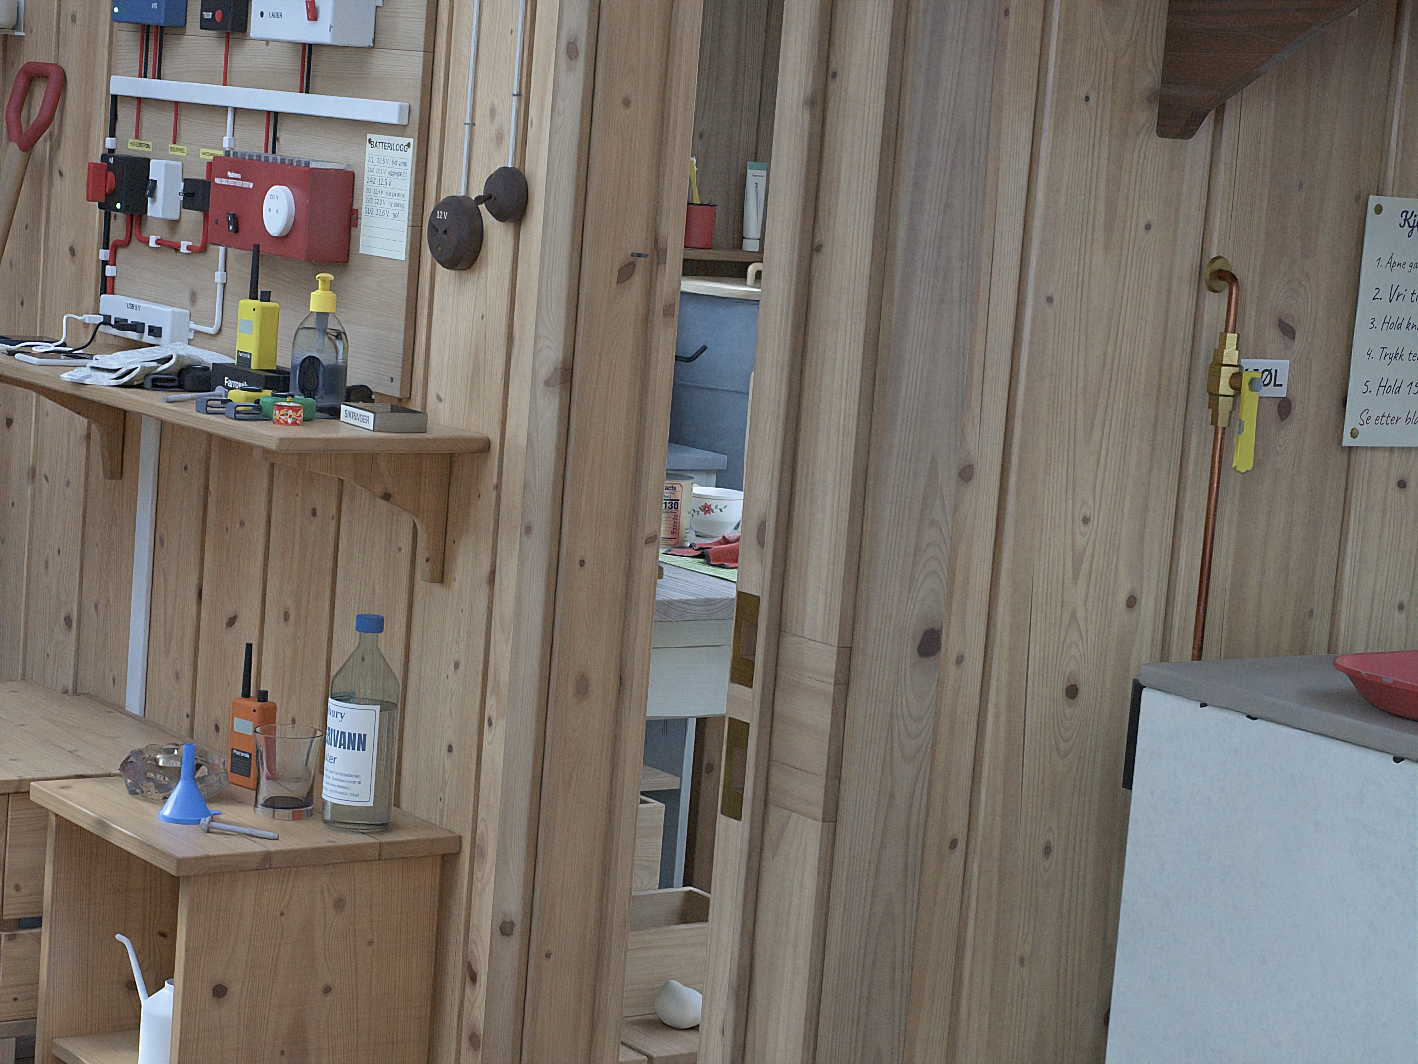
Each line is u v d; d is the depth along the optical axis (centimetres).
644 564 358.9
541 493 353.3
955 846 231.2
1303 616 248.2
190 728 425.5
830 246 221.6
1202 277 237.4
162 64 425.2
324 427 359.0
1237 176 236.9
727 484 563.9
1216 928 218.6
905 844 225.9
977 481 226.8
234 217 395.0
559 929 359.9
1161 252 233.7
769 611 225.9
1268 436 242.9
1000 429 227.9
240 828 360.8
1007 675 231.3
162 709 431.1
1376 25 243.1
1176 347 236.2
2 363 405.6
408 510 368.8
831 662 222.1
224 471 416.1
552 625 354.4
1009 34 222.1
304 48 393.2
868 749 222.5
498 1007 361.7
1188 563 240.1
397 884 367.1
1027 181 225.9
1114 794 239.3
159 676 431.7
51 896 379.9
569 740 356.7
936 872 230.2
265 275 403.2
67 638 454.6
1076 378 230.7
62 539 455.5
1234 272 238.2
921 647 223.9
